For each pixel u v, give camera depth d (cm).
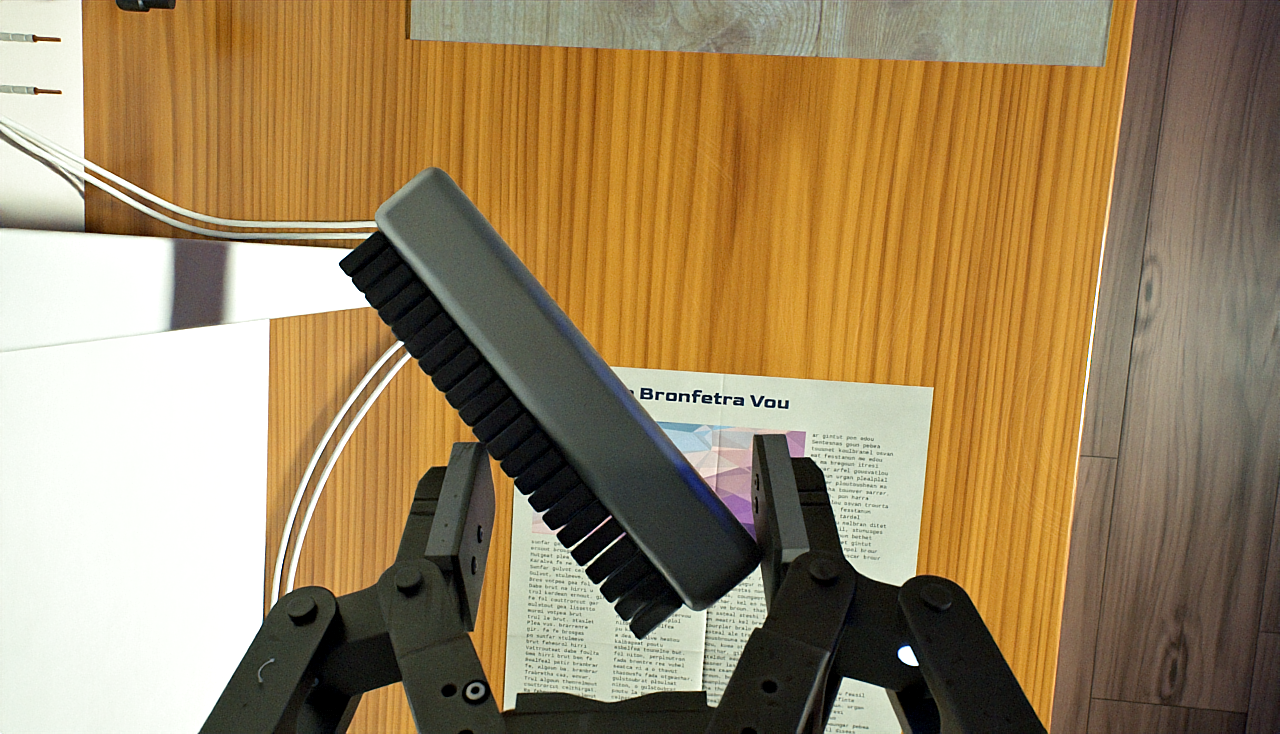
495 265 20.3
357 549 50.2
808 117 46.1
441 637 16.1
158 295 21.3
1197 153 115.1
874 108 45.8
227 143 48.3
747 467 48.2
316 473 49.9
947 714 14.6
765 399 47.7
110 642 36.8
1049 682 48.4
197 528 43.1
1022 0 44.7
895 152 46.0
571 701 15.1
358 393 49.0
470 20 46.6
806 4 45.4
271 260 27.1
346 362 49.1
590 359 19.9
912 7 45.1
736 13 45.7
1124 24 44.6
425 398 49.0
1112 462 119.9
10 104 43.5
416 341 20.5
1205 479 119.4
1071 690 123.6
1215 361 117.7
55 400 32.5
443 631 16.2
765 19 45.6
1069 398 46.7
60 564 33.4
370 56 47.3
